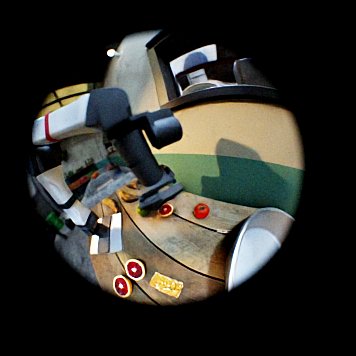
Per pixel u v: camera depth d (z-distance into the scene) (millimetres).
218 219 168
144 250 117
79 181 1193
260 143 74
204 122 166
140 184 142
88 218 100
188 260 76
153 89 179
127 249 111
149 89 186
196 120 178
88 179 1493
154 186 122
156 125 86
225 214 171
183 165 305
